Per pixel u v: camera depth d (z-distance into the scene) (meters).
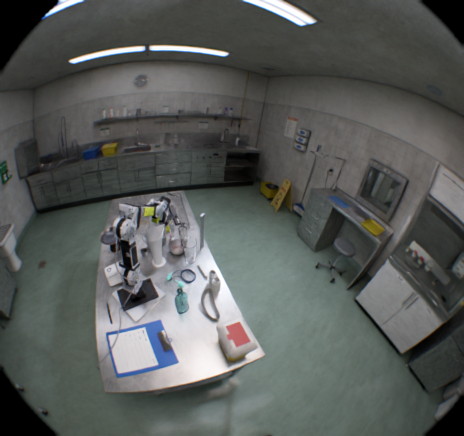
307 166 3.068
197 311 0.782
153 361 0.519
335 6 0.414
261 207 3.486
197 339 0.661
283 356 1.294
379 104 1.545
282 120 3.392
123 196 3.016
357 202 2.252
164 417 0.651
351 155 2.214
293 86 2.852
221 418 0.750
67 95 1.626
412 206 1.481
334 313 1.720
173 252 1.023
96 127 2.423
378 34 0.487
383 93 1.418
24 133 1.151
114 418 0.455
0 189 0.738
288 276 2.151
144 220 1.275
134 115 2.729
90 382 0.631
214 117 3.542
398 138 1.467
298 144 3.057
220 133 3.831
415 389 0.569
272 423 0.725
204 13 0.814
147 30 0.978
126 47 1.281
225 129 3.496
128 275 0.647
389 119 1.497
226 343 0.530
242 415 0.791
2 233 0.703
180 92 2.888
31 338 0.529
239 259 2.284
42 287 1.082
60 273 1.371
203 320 0.748
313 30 0.880
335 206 2.080
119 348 0.510
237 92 3.380
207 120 3.517
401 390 0.669
